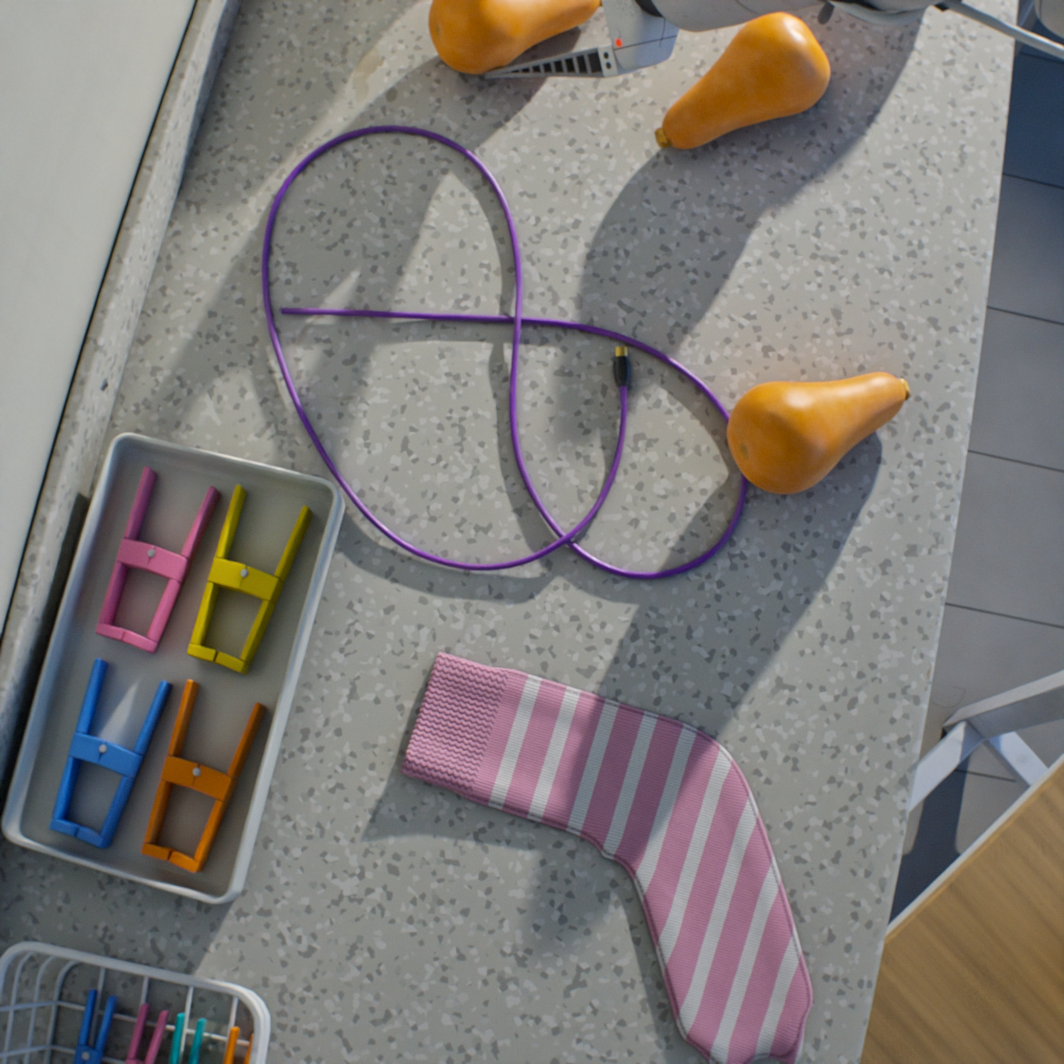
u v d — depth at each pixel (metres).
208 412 0.905
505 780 0.849
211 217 0.933
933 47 0.951
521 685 0.860
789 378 0.903
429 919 0.838
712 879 0.836
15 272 0.752
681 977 0.823
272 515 0.887
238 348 0.913
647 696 0.863
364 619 0.876
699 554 0.881
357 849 0.847
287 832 0.850
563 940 0.834
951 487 0.886
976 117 0.940
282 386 0.908
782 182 0.931
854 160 0.934
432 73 0.952
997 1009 0.943
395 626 0.875
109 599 0.859
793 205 0.927
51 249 0.792
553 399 0.902
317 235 0.929
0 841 0.845
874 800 0.848
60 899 0.843
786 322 0.911
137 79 0.855
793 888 0.838
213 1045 0.824
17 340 0.774
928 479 0.888
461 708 0.859
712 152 0.936
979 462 1.794
